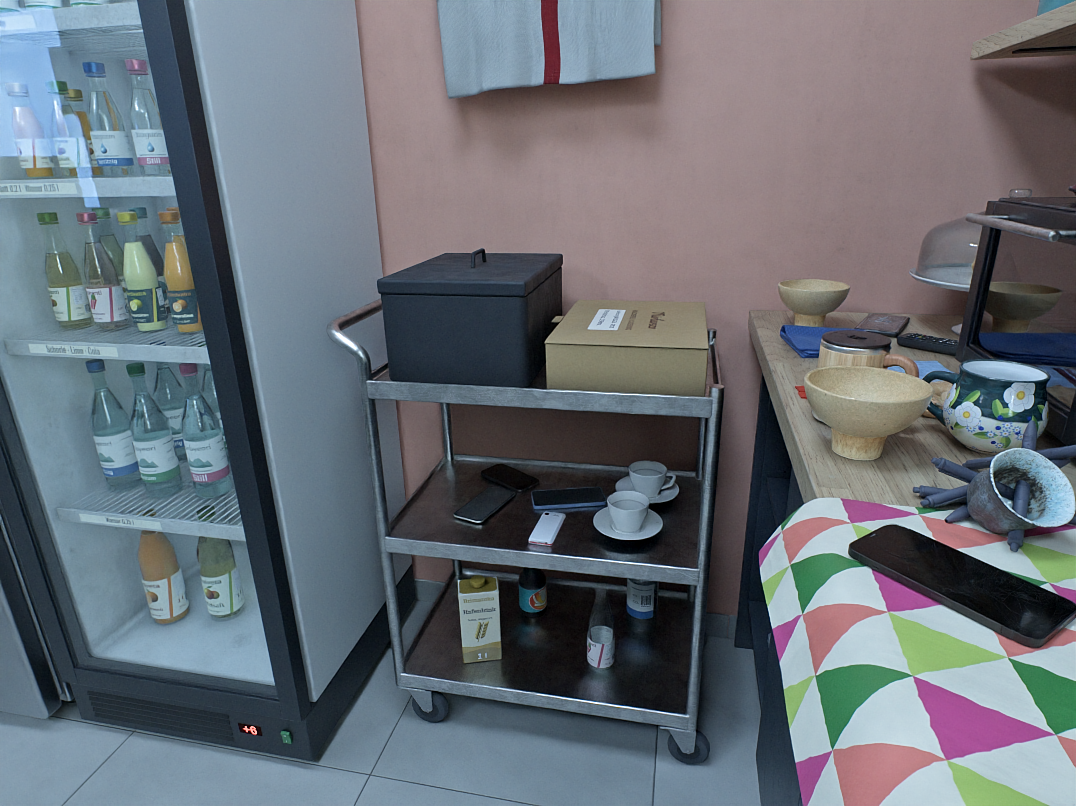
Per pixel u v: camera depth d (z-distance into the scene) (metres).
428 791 1.401
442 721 1.575
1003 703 0.417
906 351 1.156
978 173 1.326
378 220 1.627
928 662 0.448
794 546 0.625
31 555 1.385
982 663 0.450
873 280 1.435
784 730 1.000
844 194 1.390
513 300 1.172
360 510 1.591
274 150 1.186
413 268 1.328
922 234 1.384
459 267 1.326
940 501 0.640
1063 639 0.469
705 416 1.140
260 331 1.176
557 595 1.779
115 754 1.507
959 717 0.406
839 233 1.417
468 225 1.584
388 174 1.582
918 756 0.382
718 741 1.504
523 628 1.657
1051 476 0.582
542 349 1.330
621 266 1.540
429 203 1.585
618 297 1.566
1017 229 0.767
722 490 1.679
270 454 1.231
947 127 1.310
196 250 1.053
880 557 0.554
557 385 1.204
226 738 1.470
